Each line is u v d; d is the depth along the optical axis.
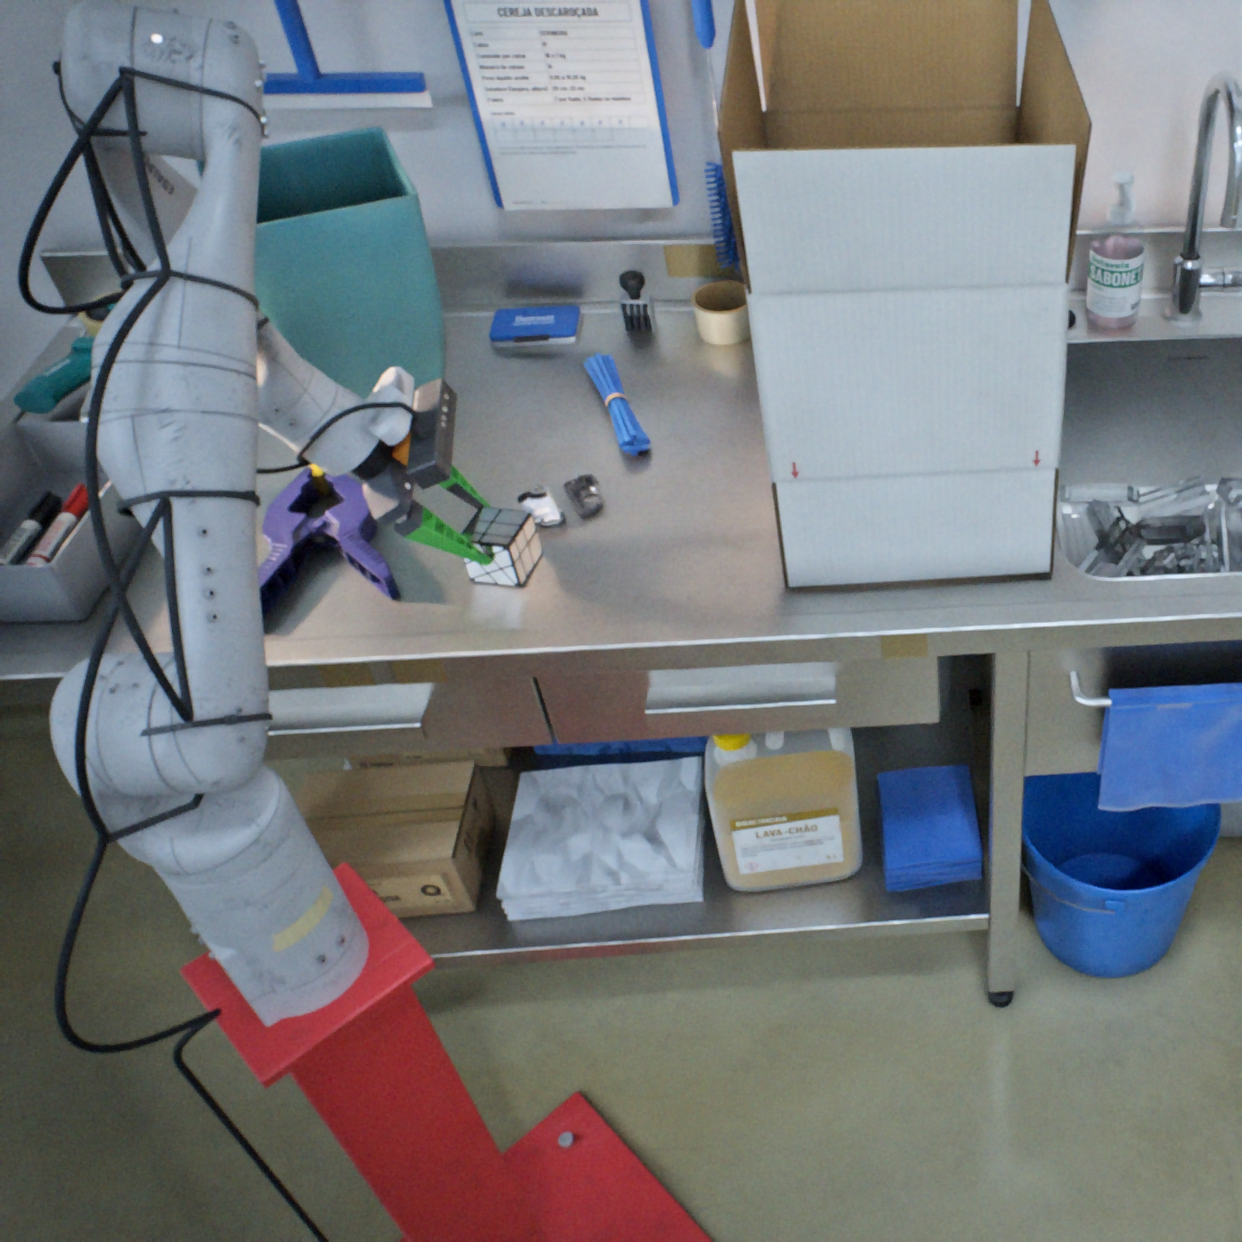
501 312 1.741
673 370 1.685
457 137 1.659
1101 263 1.728
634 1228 1.656
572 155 1.631
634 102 1.595
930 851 1.752
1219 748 1.498
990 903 1.733
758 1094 1.802
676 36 1.605
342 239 1.411
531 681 1.388
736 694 1.410
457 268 1.738
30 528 1.393
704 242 1.751
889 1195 1.708
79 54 0.816
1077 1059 1.855
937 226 1.120
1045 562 1.405
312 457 1.212
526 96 1.577
